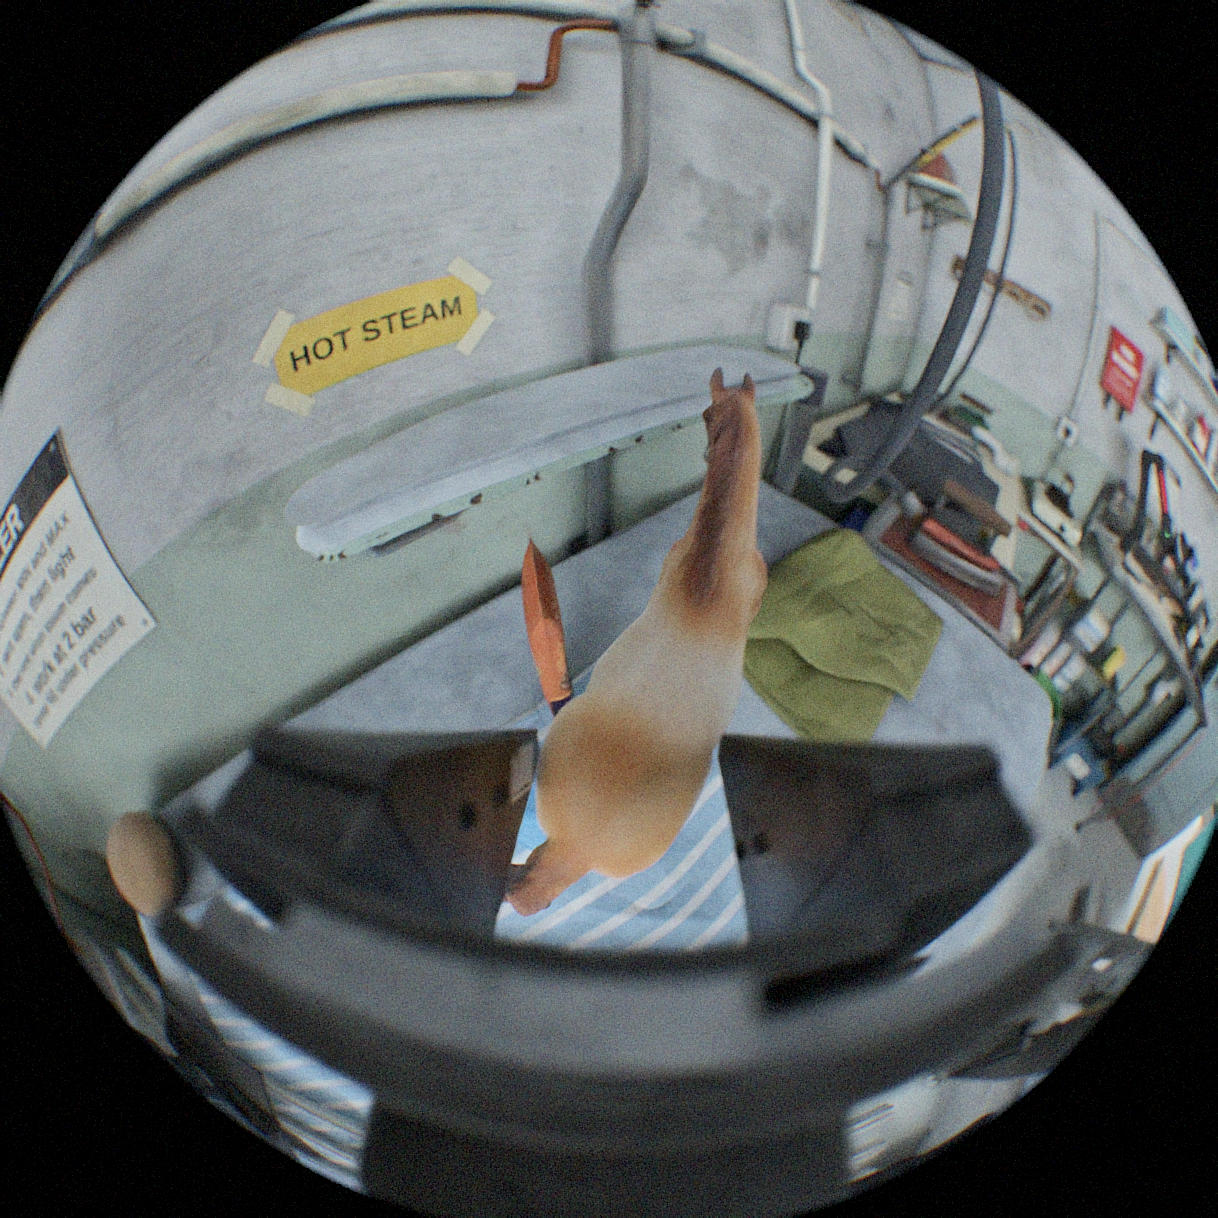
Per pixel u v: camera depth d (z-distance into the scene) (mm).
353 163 154
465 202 249
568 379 364
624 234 369
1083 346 546
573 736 114
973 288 158
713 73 204
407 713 405
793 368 437
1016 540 1210
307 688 449
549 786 115
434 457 262
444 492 263
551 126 221
